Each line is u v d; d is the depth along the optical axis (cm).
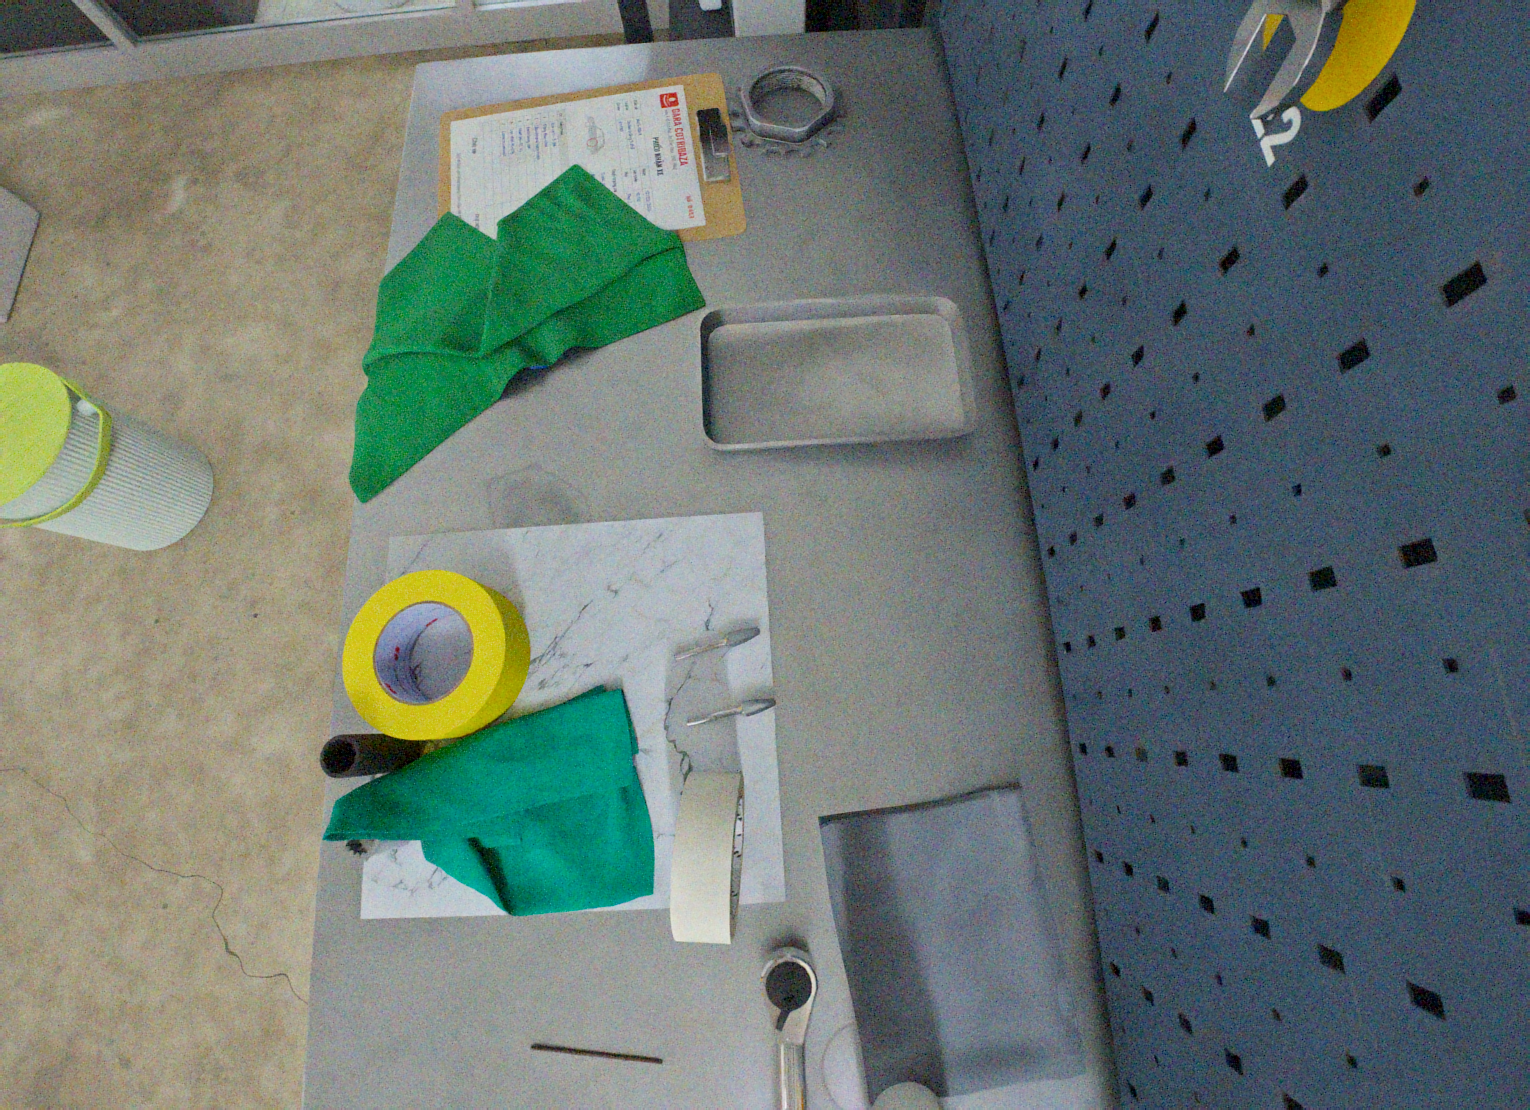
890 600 52.2
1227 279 27.6
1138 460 36.0
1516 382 16.6
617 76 67.1
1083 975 45.0
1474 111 17.0
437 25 182.4
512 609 50.8
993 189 54.9
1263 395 26.1
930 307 57.0
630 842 47.2
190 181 177.9
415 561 53.4
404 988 45.4
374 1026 44.8
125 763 136.5
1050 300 45.7
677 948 46.0
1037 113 45.0
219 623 144.3
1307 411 23.9
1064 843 47.4
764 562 52.9
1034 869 45.8
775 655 51.2
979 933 45.5
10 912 128.8
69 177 179.5
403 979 45.6
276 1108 119.3
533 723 48.8
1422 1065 20.2
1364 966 22.4
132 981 125.3
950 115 65.0
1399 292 19.8
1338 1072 23.7
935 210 61.9
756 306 55.9
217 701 139.7
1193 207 29.4
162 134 182.9
